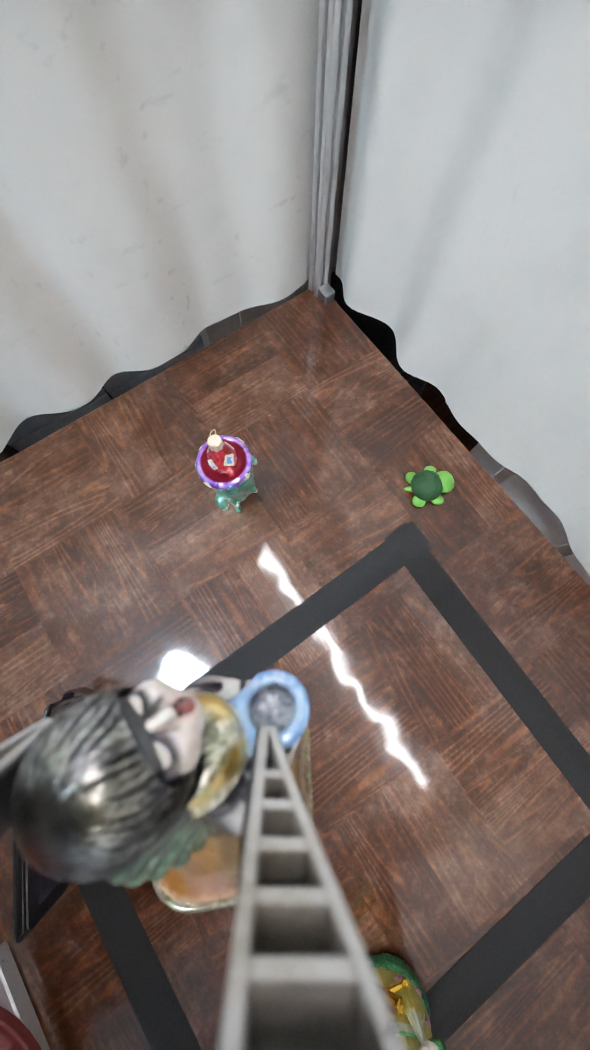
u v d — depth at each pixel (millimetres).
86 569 448
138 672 419
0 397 454
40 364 422
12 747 84
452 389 489
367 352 531
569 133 253
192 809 87
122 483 477
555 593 445
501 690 416
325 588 444
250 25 300
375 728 406
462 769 396
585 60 225
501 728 407
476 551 457
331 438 496
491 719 409
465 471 485
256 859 57
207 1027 341
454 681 419
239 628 432
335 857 375
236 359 527
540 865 374
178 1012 343
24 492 473
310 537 460
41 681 415
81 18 246
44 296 382
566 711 411
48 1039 338
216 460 329
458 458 490
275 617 435
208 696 104
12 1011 329
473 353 427
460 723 408
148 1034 339
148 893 366
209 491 475
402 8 280
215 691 112
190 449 490
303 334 538
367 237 445
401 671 421
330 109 352
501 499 475
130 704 81
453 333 432
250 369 522
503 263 341
